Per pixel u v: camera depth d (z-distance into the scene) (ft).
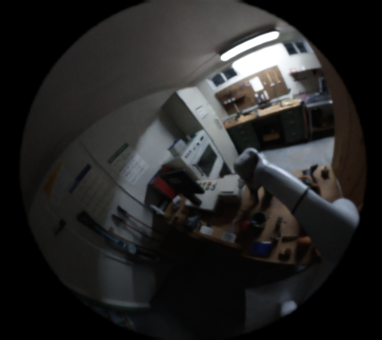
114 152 2.946
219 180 2.650
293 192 0.369
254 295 0.494
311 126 2.878
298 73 1.858
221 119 8.149
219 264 2.978
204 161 6.119
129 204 3.114
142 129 3.864
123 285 1.574
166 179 2.293
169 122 4.985
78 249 1.084
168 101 4.203
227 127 6.567
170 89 5.285
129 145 3.409
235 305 0.997
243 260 2.574
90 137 2.226
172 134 5.044
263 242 1.015
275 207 1.307
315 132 3.254
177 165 3.752
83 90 0.868
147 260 2.903
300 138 3.919
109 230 2.181
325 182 0.699
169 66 2.648
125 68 1.385
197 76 5.620
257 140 6.596
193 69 4.068
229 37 1.546
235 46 2.100
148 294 2.020
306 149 3.507
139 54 1.199
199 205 2.422
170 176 2.040
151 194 3.848
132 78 2.022
